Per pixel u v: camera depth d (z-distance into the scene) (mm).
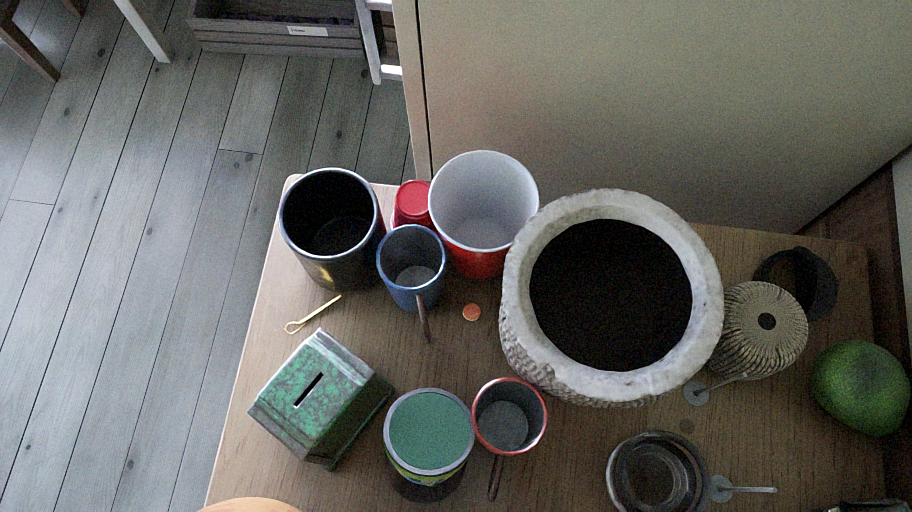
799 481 533
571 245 567
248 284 1413
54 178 1504
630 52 497
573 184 713
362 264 531
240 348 1366
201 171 1506
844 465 537
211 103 1566
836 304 582
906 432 529
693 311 447
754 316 506
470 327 579
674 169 653
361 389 451
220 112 1558
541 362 438
